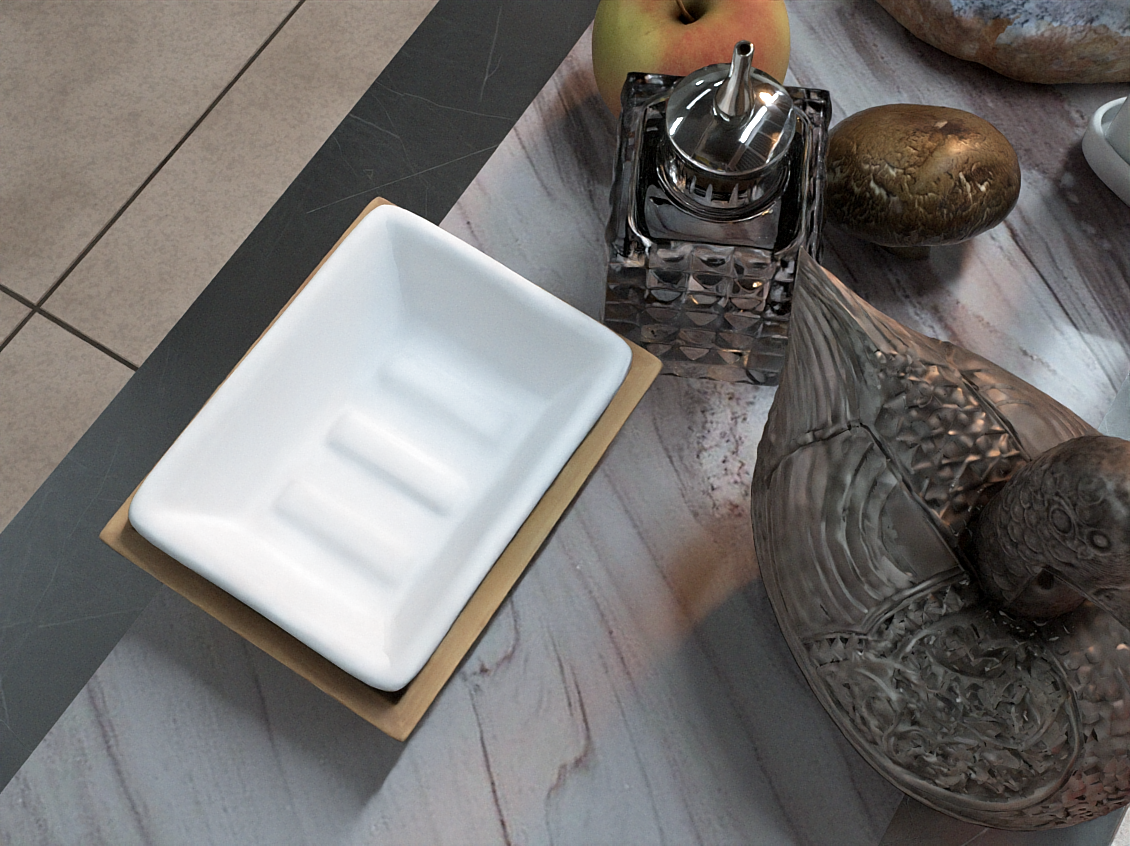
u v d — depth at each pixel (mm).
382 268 420
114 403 449
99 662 418
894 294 462
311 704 411
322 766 405
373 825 399
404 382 422
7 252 1492
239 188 1523
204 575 375
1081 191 477
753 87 372
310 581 397
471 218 472
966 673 333
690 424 445
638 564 427
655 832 398
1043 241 470
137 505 381
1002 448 338
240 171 1531
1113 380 451
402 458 412
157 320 1464
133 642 418
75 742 407
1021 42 472
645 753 406
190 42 1592
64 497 437
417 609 380
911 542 333
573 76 493
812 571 347
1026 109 489
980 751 336
